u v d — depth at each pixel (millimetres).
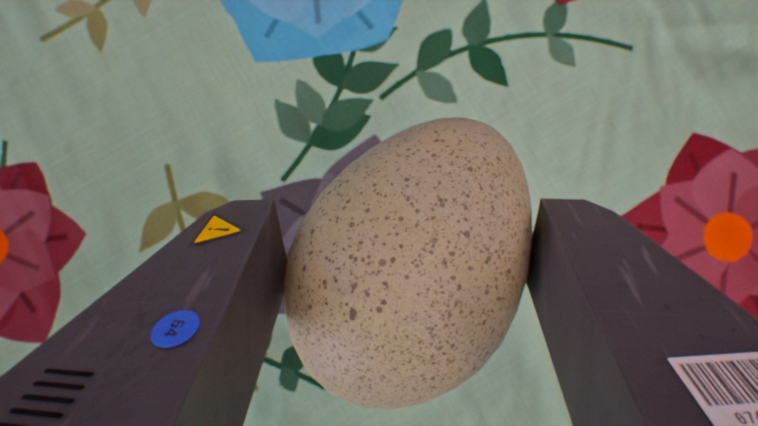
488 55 187
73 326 74
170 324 73
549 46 187
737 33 186
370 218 89
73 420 60
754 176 185
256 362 91
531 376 184
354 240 89
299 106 187
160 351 69
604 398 68
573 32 187
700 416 57
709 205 185
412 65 187
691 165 185
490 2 187
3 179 187
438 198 89
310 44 188
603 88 186
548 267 95
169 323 73
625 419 62
